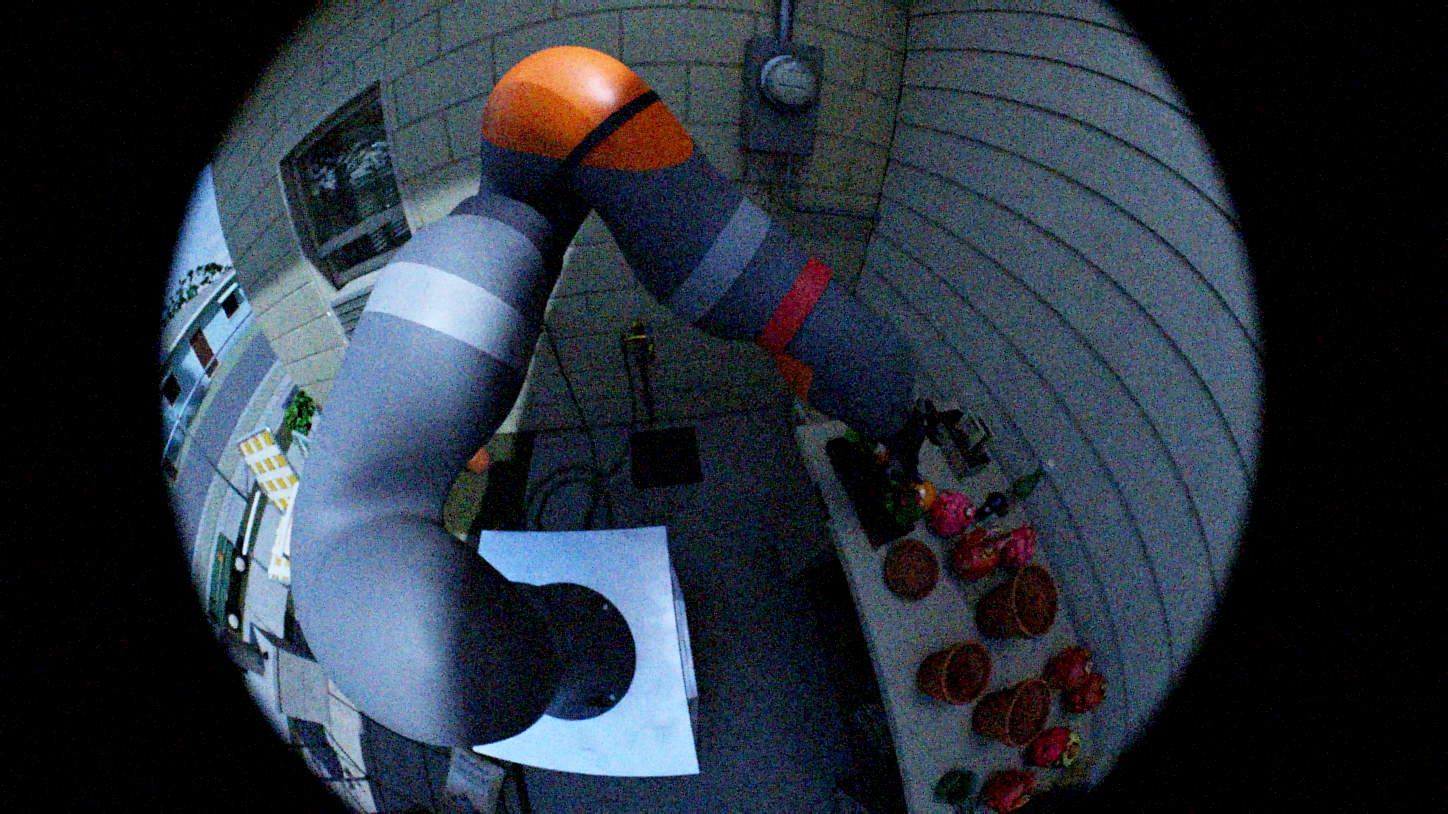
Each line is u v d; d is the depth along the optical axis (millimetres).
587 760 253
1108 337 339
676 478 1529
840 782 547
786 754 672
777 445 1684
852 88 751
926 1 397
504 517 1308
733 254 250
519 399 1498
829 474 671
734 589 1168
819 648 981
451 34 376
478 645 112
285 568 445
